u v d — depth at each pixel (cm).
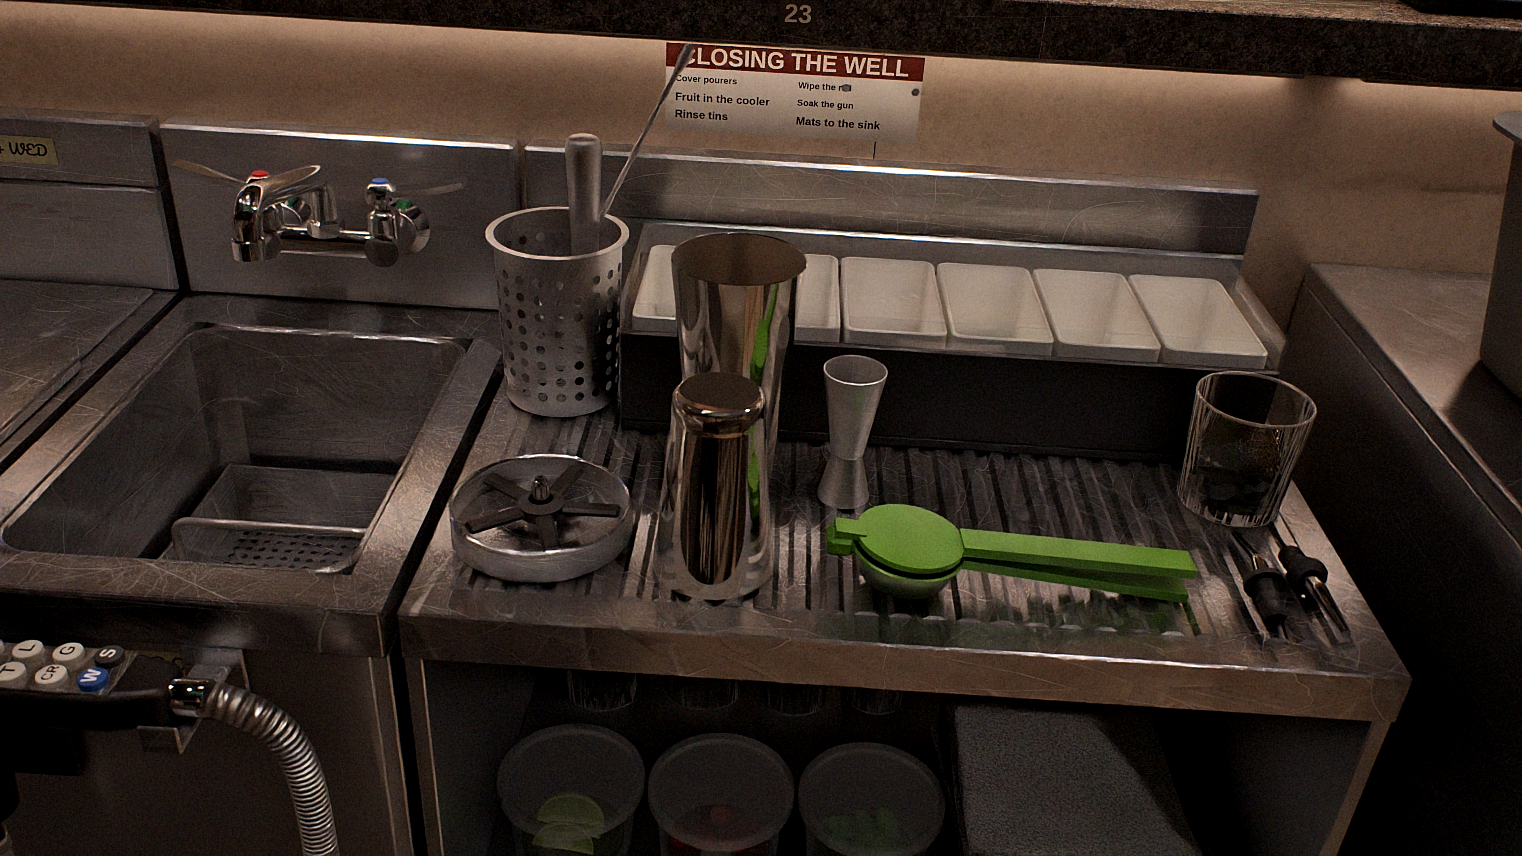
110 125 110.6
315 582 82.4
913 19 102.2
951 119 110.2
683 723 122.1
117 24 109.0
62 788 90.0
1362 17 101.3
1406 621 93.6
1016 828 104.7
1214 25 101.4
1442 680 88.2
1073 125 110.1
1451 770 86.4
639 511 90.8
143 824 91.5
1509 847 79.3
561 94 110.5
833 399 88.3
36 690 75.2
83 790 90.0
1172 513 94.4
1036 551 82.7
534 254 103.6
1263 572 83.8
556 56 108.9
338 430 118.0
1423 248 114.4
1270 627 82.8
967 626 81.8
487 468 90.2
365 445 118.7
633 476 94.9
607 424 101.0
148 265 117.3
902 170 109.9
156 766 88.5
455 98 111.1
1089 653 80.1
